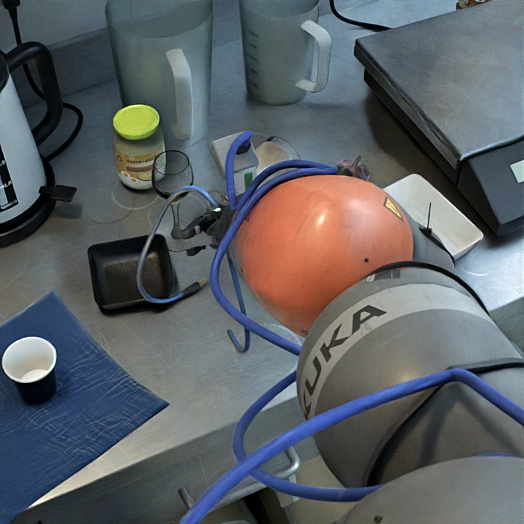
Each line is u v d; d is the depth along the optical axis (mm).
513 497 402
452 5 1627
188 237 968
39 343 1122
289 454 1220
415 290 603
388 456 551
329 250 706
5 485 1067
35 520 1076
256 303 1230
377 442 552
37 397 1119
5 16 1334
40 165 1288
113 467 1086
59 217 1313
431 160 1391
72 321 1206
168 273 1234
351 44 1551
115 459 1093
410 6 1621
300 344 1193
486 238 1303
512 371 561
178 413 1131
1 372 1159
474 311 597
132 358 1176
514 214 1279
